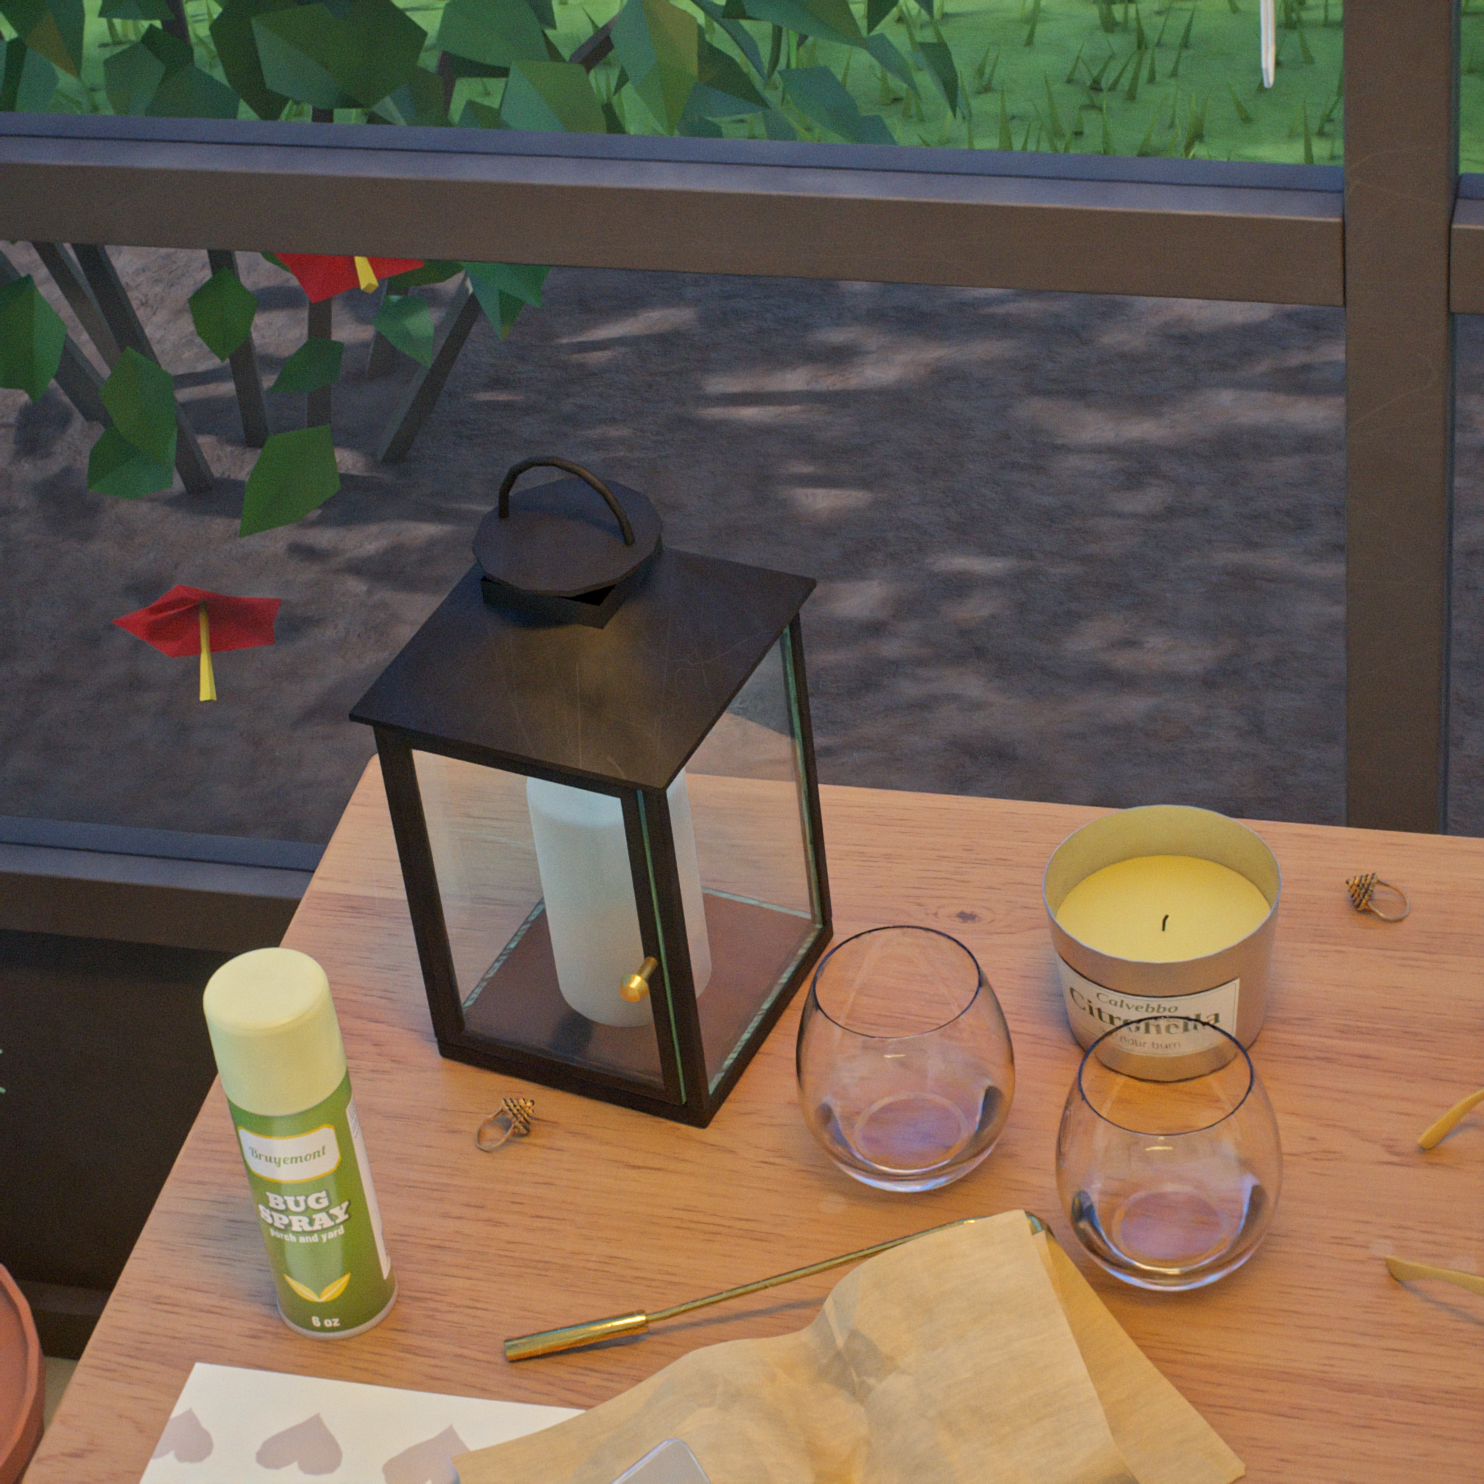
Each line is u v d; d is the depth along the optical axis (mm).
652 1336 1635
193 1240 1705
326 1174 1594
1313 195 1862
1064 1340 1528
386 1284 1654
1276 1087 1712
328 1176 1595
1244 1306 1615
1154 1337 1607
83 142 2019
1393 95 1794
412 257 1989
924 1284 1553
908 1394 1538
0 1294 2358
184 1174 1738
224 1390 1634
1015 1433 1509
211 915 2335
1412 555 1956
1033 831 1861
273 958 1570
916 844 1862
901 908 1828
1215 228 1863
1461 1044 1721
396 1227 1699
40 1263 2628
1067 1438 1499
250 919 2329
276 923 2326
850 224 1912
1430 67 1780
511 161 1959
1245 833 1728
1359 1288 1616
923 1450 1527
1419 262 1847
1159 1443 1557
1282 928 1791
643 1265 1668
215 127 2016
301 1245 1616
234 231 2006
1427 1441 1549
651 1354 1628
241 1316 1667
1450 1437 1550
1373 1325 1600
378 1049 1788
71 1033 2470
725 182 1923
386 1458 1596
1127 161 1902
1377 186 1827
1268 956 1704
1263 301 1883
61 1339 2638
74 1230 2596
